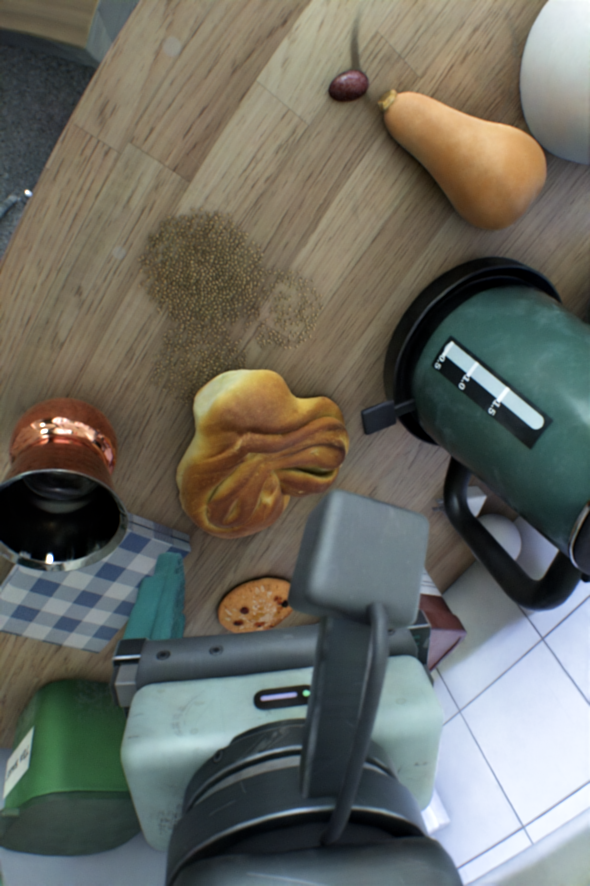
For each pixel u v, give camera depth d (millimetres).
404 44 285
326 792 104
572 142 318
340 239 346
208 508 388
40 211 265
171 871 100
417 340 396
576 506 279
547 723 530
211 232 311
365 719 86
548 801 496
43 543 297
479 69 309
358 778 89
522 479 313
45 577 394
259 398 358
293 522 496
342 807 91
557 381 305
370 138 313
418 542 100
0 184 915
